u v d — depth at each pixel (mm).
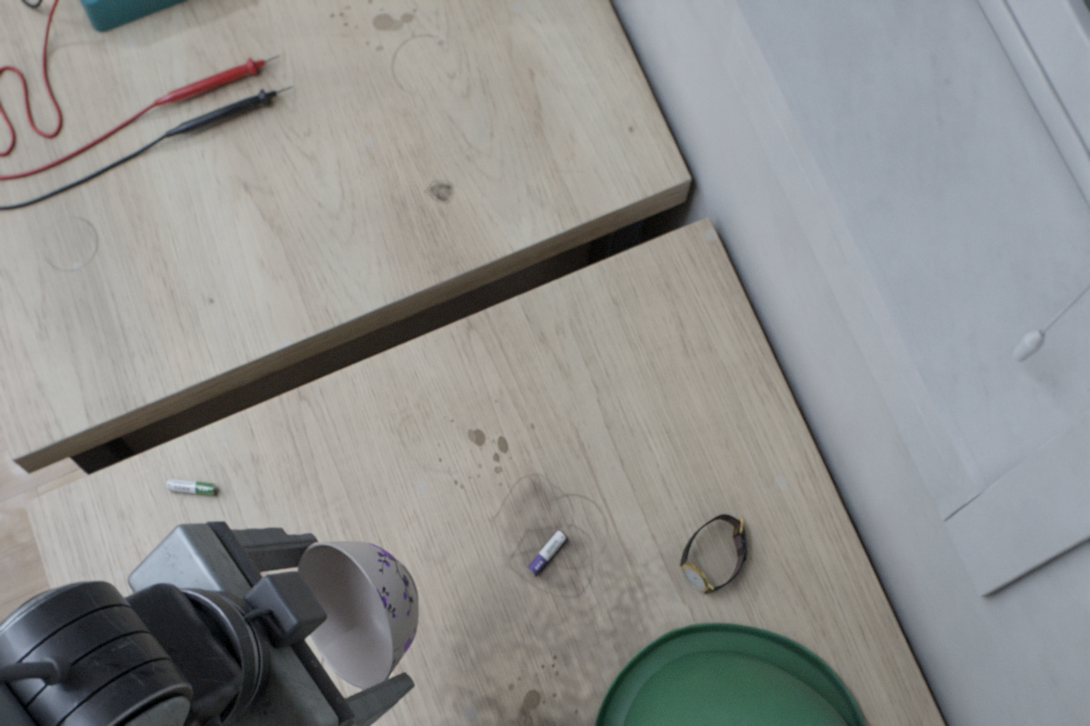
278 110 1007
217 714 487
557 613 911
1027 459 653
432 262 975
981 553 742
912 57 784
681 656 898
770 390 949
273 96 1001
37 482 1782
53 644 403
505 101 1007
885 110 776
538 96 1008
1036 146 769
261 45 1021
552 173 992
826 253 800
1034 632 729
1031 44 759
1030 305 745
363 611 724
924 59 784
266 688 531
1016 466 667
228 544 565
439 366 956
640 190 988
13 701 397
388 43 1020
